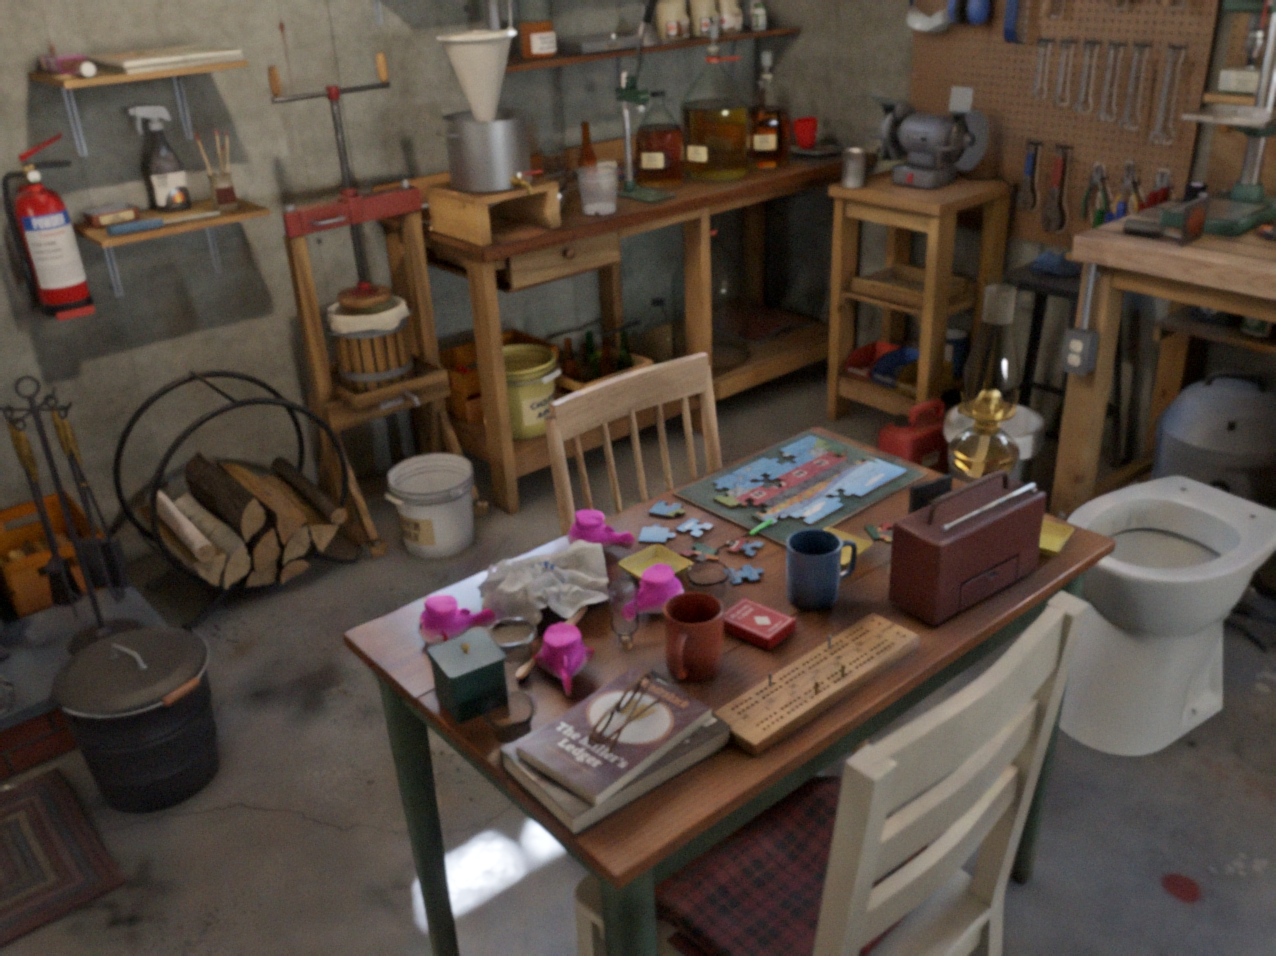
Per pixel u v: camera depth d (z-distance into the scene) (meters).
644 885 1.310
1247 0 2.608
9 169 2.835
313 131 3.312
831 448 2.124
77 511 3.003
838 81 4.084
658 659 1.569
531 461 3.516
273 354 3.453
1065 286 3.260
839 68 4.062
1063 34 3.366
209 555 2.923
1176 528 2.492
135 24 2.915
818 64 4.128
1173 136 3.218
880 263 4.207
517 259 3.217
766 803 1.451
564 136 3.892
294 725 2.646
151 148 2.983
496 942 2.060
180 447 3.356
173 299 3.203
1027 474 3.281
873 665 1.503
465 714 1.458
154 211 3.061
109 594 2.882
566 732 1.366
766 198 3.822
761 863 1.520
